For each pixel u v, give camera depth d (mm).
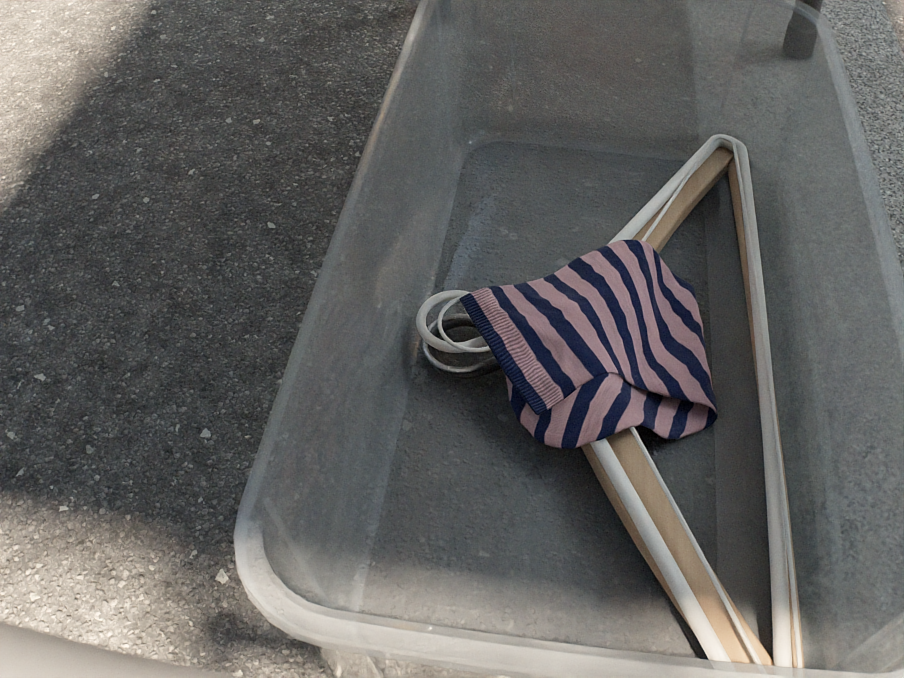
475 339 537
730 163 666
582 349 518
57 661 57
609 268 565
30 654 57
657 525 463
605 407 495
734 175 655
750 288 569
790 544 441
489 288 553
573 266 574
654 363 552
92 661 58
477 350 525
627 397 505
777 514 456
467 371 538
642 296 564
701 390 535
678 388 537
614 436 500
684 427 529
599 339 528
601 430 488
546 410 503
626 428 487
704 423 532
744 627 425
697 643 434
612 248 578
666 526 463
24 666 56
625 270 566
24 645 58
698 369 543
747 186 630
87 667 57
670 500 459
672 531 461
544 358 520
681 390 536
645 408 526
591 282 557
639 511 459
